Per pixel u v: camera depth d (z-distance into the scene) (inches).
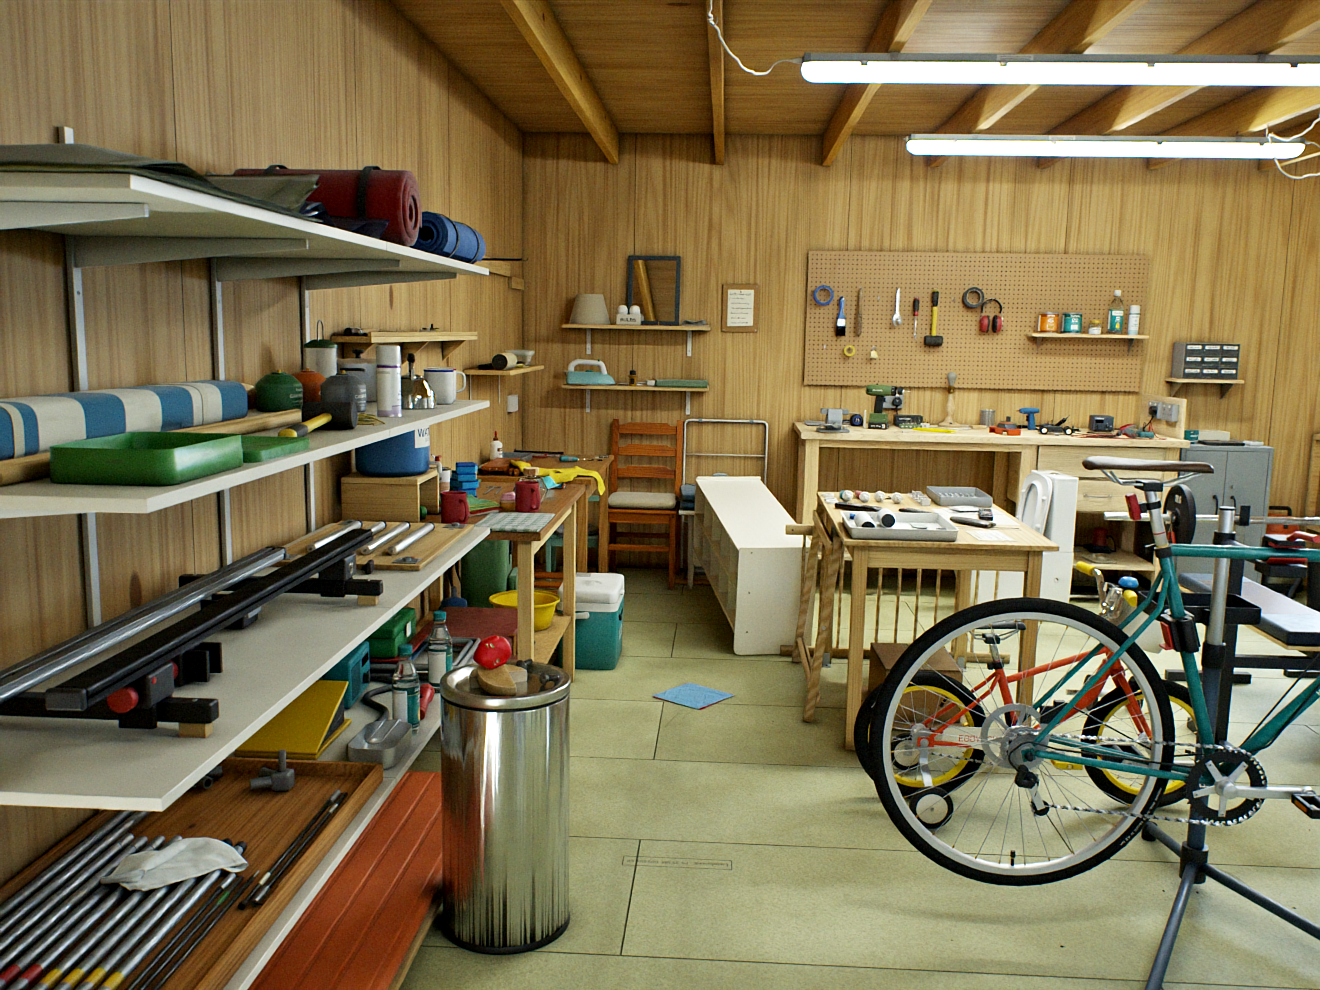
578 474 205.72
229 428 82.34
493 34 170.43
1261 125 195.44
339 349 137.95
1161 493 234.35
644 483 265.19
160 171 56.24
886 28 151.17
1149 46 170.36
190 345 99.55
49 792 56.39
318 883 78.58
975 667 192.58
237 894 75.41
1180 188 248.51
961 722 163.77
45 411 67.81
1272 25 142.37
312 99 126.89
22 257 75.53
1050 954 103.30
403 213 101.77
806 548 193.32
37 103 76.71
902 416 252.28
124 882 75.71
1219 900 113.86
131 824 85.20
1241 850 125.15
